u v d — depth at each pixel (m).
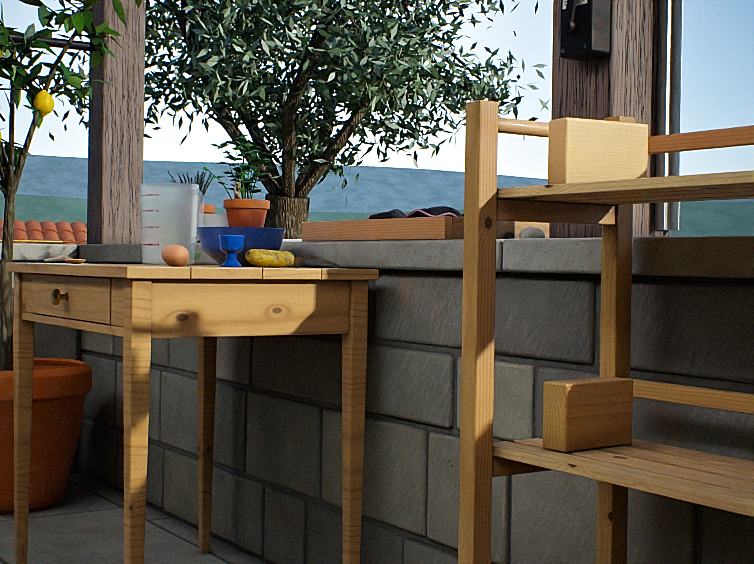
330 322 2.306
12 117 3.376
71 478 3.908
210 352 2.930
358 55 7.245
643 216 2.038
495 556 2.087
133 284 2.067
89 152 4.221
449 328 2.217
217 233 2.491
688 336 1.716
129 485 2.076
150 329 2.087
